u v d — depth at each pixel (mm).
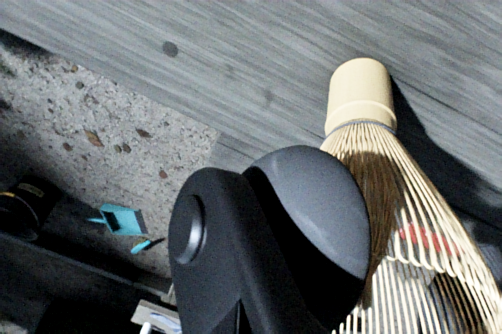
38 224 1634
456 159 174
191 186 59
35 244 2195
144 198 1663
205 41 155
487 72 138
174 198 1604
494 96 145
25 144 1542
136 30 159
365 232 53
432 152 174
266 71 160
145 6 149
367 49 142
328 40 142
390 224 94
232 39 152
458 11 124
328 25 138
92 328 3225
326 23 137
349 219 53
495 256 95
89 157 1508
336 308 53
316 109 170
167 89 181
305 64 153
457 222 73
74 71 1151
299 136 185
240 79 166
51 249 2215
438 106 154
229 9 142
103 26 161
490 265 97
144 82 181
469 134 161
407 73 146
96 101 1230
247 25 145
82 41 170
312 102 167
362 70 137
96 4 153
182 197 61
